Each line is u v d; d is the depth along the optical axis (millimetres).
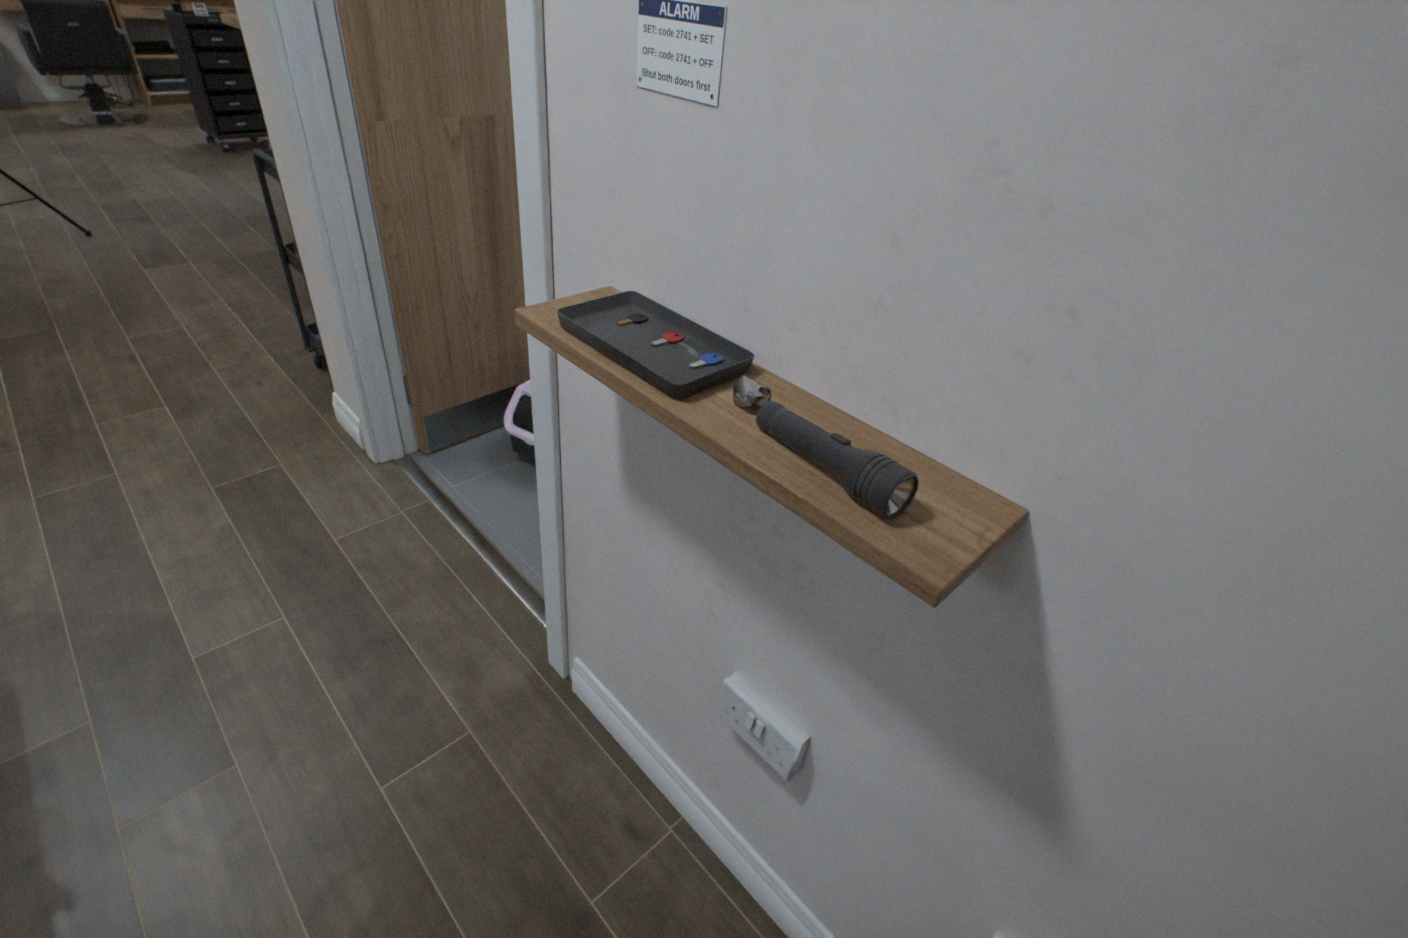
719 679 1077
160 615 1618
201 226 3740
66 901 1134
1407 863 472
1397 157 362
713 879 1248
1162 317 466
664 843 1291
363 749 1392
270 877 1188
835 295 658
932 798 808
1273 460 448
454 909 1173
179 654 1536
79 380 2403
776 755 971
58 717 1391
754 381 687
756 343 759
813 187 634
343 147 1674
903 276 598
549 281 1019
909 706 782
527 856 1252
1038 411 552
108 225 3634
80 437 2142
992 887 785
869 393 669
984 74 495
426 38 1648
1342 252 390
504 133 1900
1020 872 745
